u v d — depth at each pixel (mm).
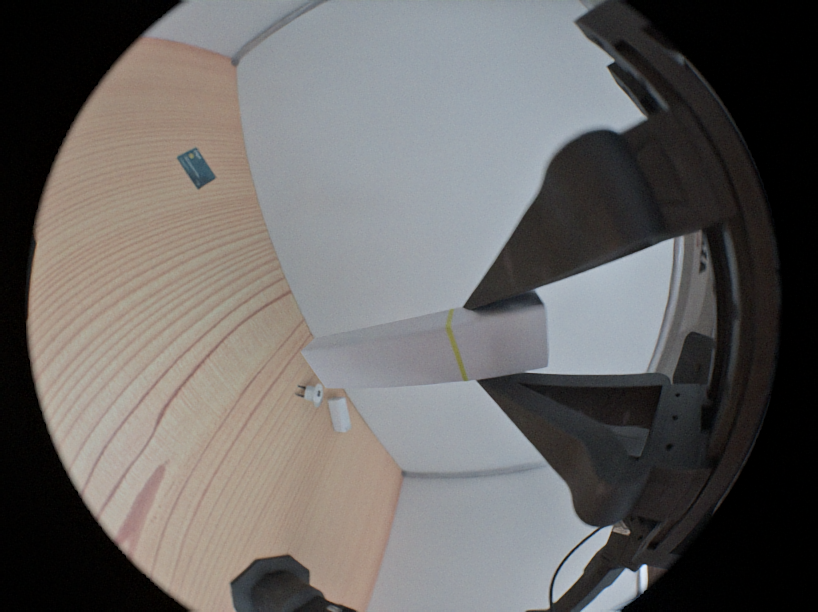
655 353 310
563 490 433
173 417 145
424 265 364
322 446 406
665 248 221
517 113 220
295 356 416
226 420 226
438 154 281
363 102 255
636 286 279
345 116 271
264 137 300
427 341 82
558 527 310
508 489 544
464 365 82
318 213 357
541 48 131
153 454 90
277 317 391
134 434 77
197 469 142
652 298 273
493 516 463
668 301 257
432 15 135
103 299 76
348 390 545
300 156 313
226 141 260
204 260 246
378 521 469
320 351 105
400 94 241
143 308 139
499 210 300
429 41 176
